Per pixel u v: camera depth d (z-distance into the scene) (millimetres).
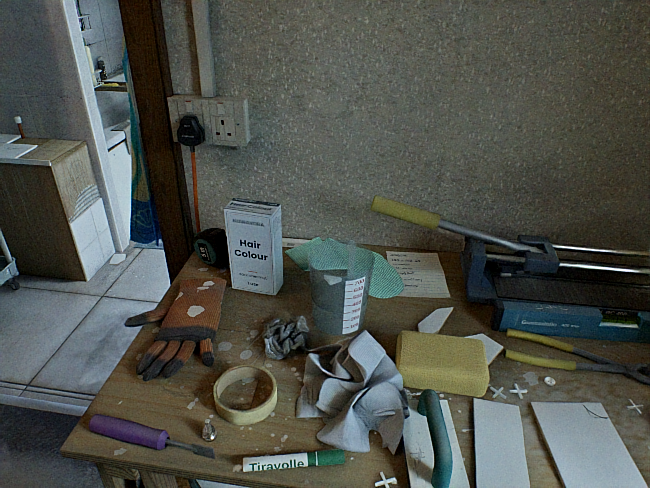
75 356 1794
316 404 632
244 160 956
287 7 795
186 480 866
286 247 990
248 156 950
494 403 650
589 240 944
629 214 903
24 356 1785
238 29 824
